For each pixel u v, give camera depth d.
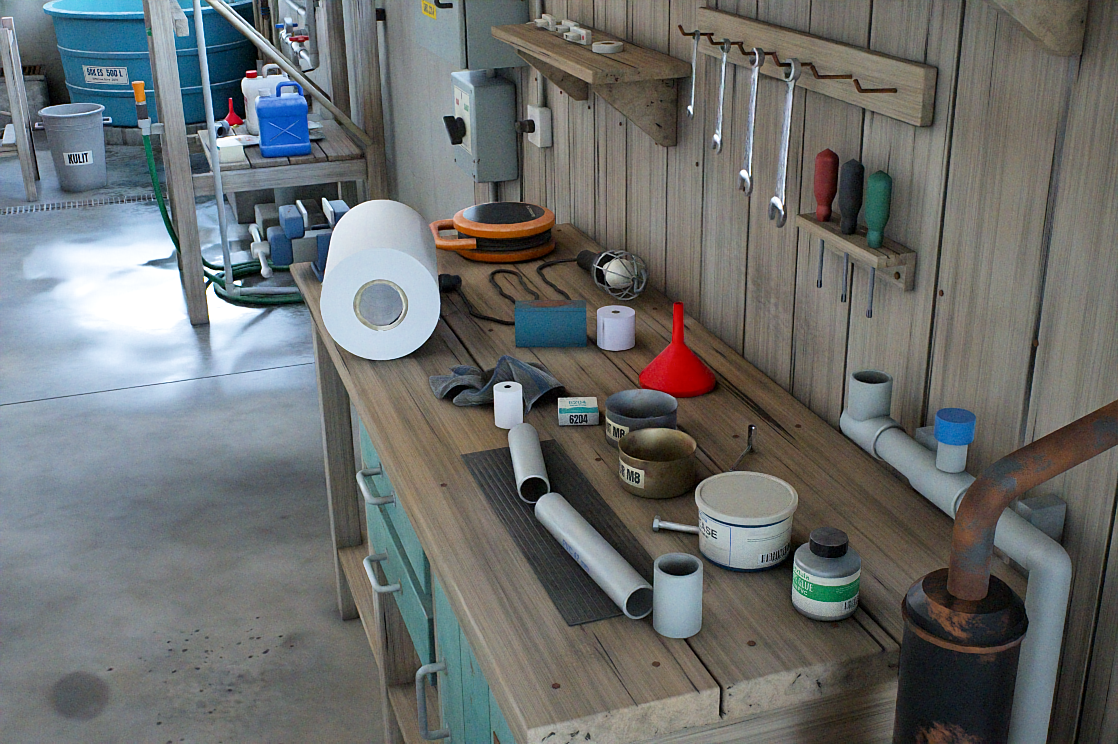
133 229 6.008
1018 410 1.479
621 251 2.419
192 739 2.600
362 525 3.394
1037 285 1.417
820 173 1.732
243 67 7.871
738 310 2.149
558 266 2.607
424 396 2.013
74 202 6.499
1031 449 1.145
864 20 1.672
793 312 1.969
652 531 1.614
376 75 4.702
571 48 2.362
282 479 3.645
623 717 1.291
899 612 1.440
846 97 1.699
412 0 4.212
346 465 2.843
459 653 1.645
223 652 2.875
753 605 1.457
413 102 4.409
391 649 2.409
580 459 1.803
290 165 4.769
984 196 1.484
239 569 3.200
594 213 2.764
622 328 2.160
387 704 2.450
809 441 1.845
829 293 1.854
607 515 1.646
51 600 3.084
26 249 5.742
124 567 3.218
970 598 1.167
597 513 1.651
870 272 1.666
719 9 2.063
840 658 1.362
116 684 2.773
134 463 3.754
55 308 5.011
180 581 3.153
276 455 3.787
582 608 1.449
